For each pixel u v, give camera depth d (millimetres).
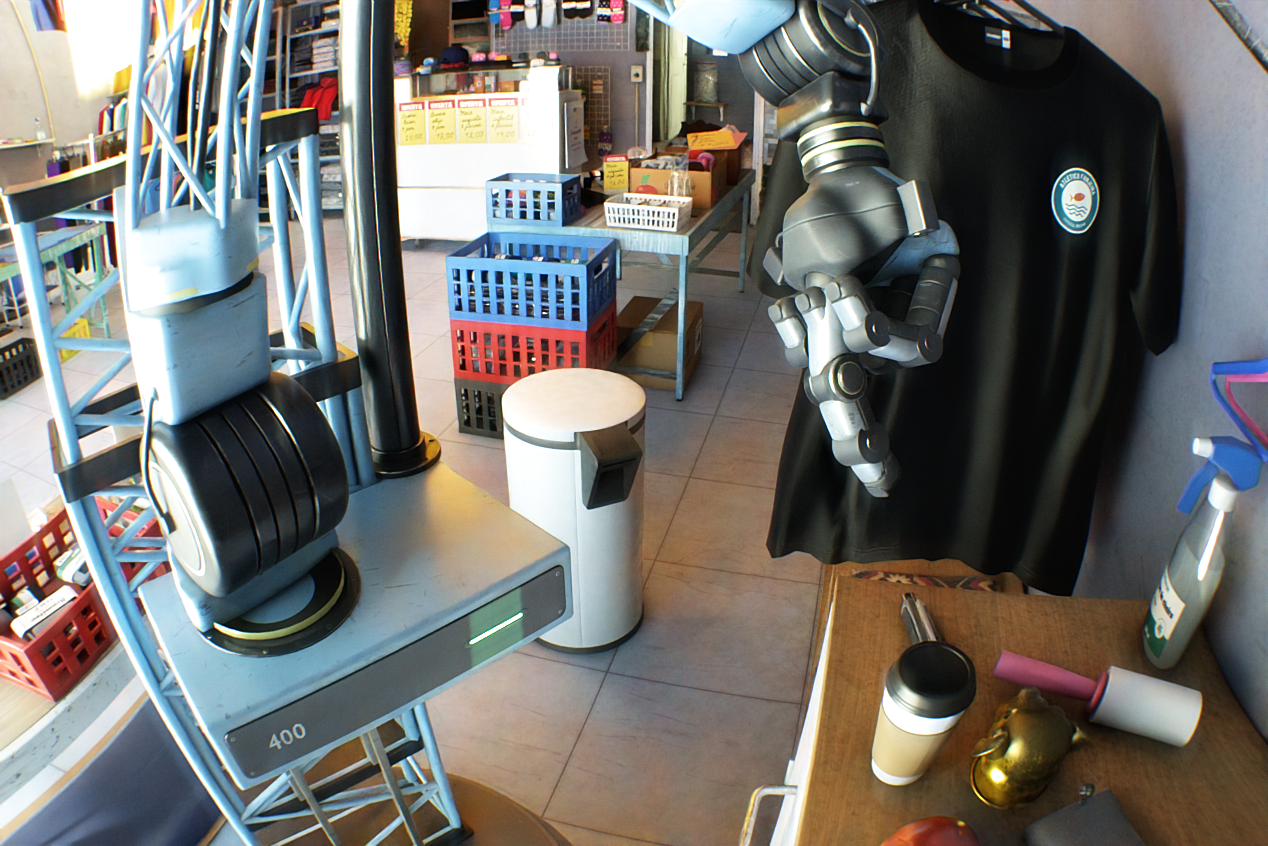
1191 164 707
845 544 1017
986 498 928
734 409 2979
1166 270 733
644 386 3148
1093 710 513
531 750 1535
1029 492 931
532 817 1057
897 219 447
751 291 4252
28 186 432
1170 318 757
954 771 500
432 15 5462
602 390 1699
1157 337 764
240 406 502
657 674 1756
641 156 3873
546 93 4333
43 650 844
